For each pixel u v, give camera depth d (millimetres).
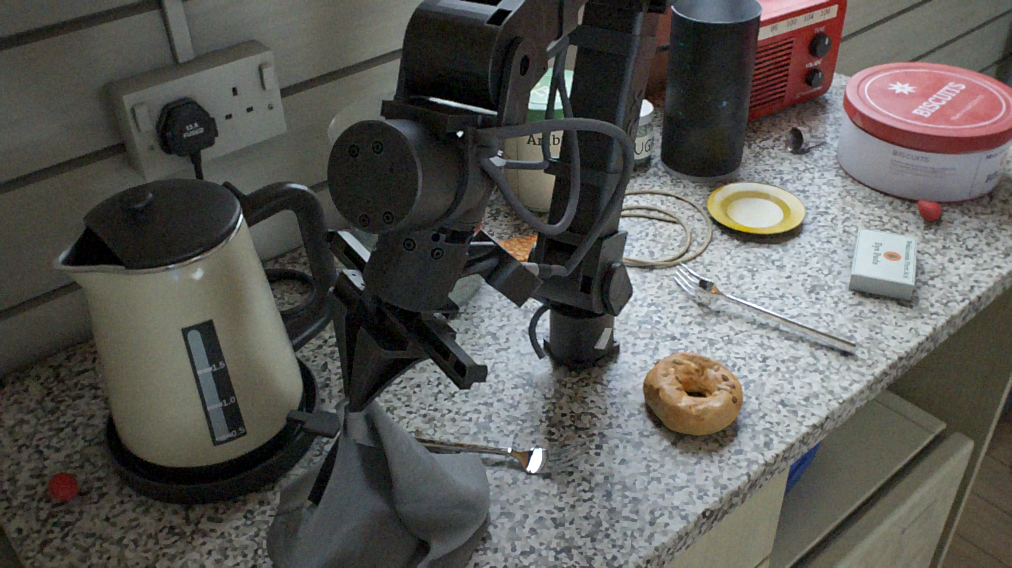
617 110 767
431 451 813
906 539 1332
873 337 918
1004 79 2198
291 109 987
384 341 602
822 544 1227
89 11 813
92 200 890
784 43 1253
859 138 1125
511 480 784
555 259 816
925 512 1335
